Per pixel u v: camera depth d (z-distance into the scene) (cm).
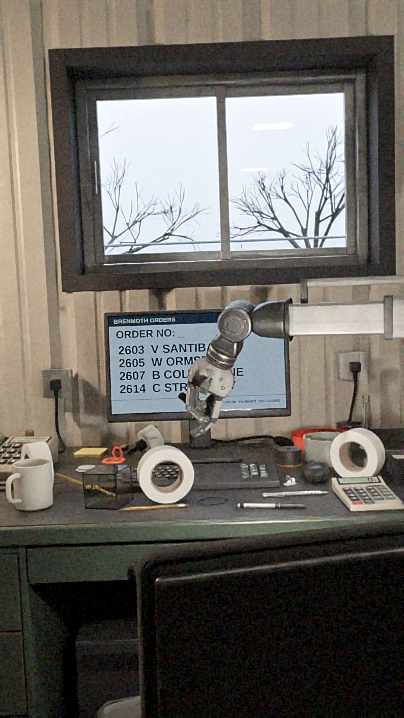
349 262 231.5
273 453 201.0
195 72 224.9
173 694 84.1
